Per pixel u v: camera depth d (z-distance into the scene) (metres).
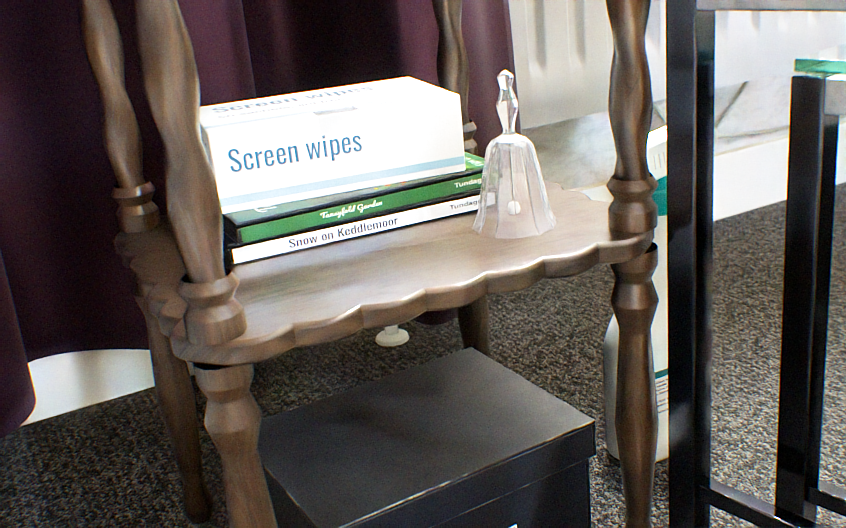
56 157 0.863
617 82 0.550
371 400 0.707
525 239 0.578
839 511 0.584
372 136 0.607
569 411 0.665
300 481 0.611
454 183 0.631
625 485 0.643
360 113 0.600
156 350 0.704
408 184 0.617
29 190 0.871
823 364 0.576
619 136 0.556
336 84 0.952
